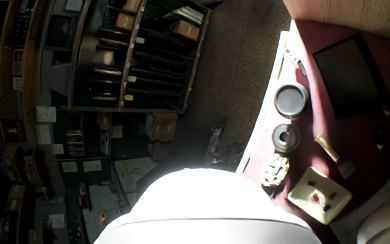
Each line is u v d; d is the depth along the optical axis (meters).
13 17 0.524
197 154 1.790
